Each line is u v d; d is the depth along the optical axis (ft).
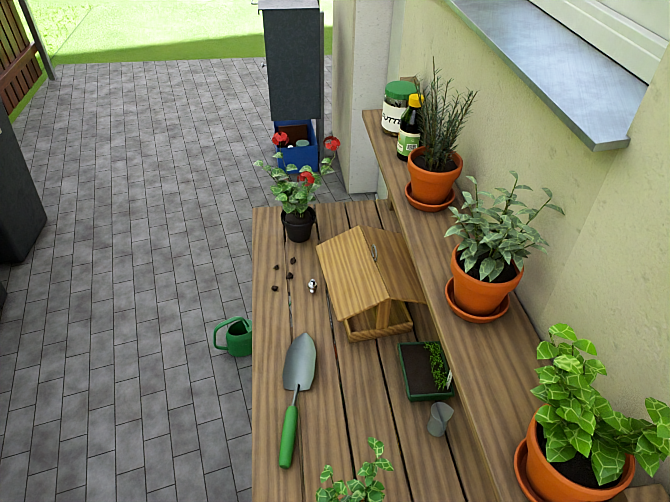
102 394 6.503
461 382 2.359
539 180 2.483
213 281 8.070
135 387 6.587
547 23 2.723
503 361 2.451
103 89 13.455
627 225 1.870
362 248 3.801
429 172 3.110
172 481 5.676
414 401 3.438
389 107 3.956
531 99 2.501
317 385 3.525
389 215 5.005
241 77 14.148
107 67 14.582
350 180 9.733
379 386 3.524
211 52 15.634
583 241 2.154
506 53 2.469
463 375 2.388
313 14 8.244
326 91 13.511
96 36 16.600
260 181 10.235
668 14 2.067
